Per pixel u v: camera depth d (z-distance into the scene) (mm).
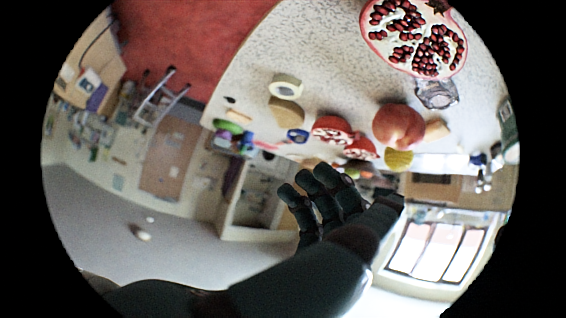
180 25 606
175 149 2479
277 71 221
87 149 1237
